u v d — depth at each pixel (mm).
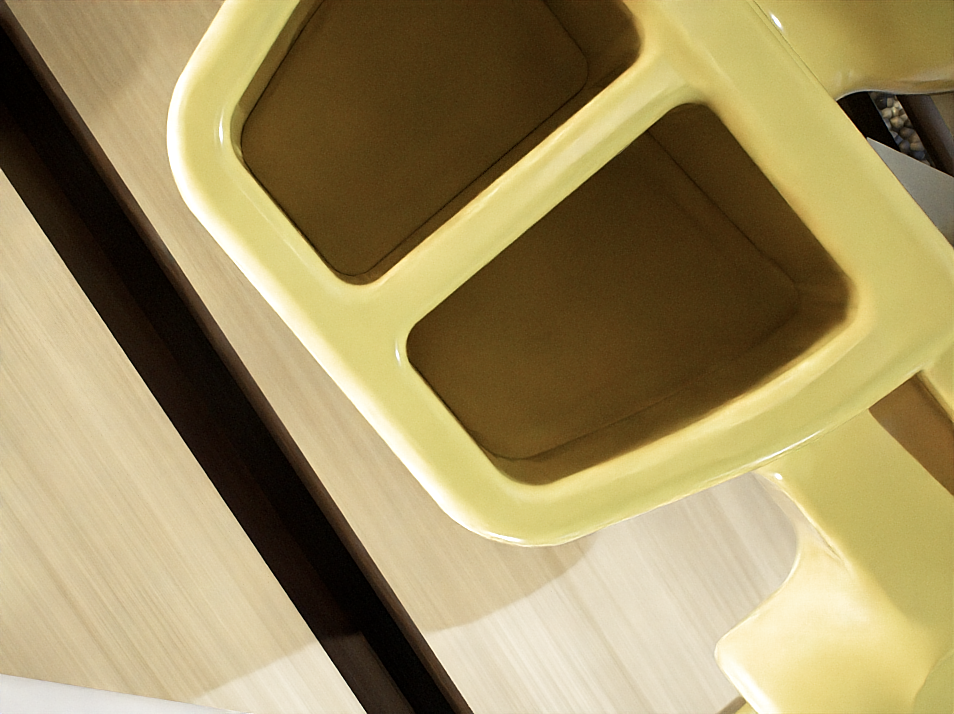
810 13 233
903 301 226
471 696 318
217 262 300
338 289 225
